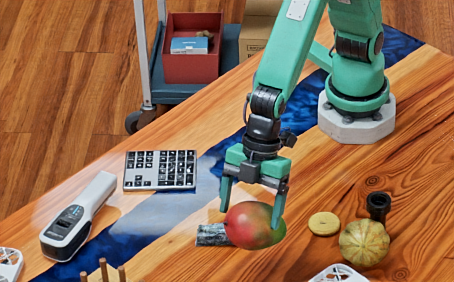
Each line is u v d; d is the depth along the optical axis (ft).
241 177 7.190
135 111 12.491
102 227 8.029
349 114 8.640
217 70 12.358
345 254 7.553
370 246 7.496
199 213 8.123
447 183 8.304
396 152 8.578
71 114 12.981
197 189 8.314
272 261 7.752
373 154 8.566
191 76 12.415
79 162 12.354
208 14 13.140
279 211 7.257
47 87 13.369
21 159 12.404
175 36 13.141
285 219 8.060
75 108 13.063
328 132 8.714
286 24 7.244
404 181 8.332
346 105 8.532
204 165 8.511
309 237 7.919
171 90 12.269
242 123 8.874
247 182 7.181
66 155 12.444
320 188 8.296
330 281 7.443
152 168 8.444
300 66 7.218
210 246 7.871
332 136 8.693
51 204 8.215
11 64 13.725
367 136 8.604
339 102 8.551
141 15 11.738
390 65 9.399
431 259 7.729
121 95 13.230
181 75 12.411
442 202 8.153
